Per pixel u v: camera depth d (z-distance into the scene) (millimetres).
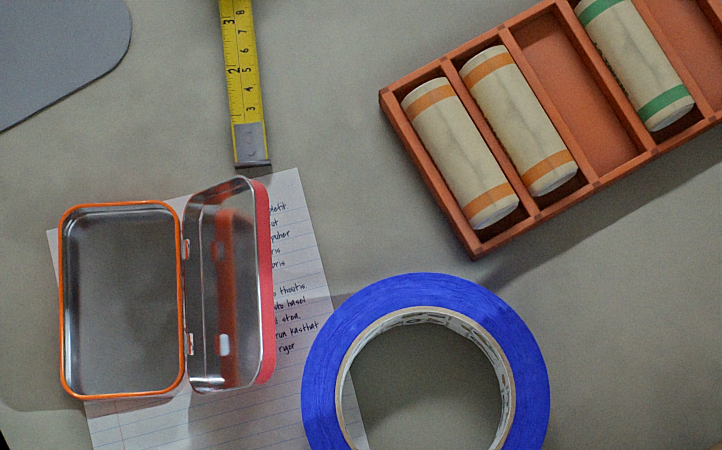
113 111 681
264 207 615
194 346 646
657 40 672
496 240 651
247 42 681
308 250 668
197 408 652
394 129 679
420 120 653
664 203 674
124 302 661
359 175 676
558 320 662
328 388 618
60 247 645
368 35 690
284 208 672
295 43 689
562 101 678
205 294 652
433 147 652
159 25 690
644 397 655
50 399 652
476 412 653
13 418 650
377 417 652
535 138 647
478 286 629
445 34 691
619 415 653
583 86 679
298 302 662
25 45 686
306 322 660
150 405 652
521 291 665
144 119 681
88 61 684
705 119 664
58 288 663
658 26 673
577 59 682
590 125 675
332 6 693
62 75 683
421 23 692
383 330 655
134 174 675
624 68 659
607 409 653
